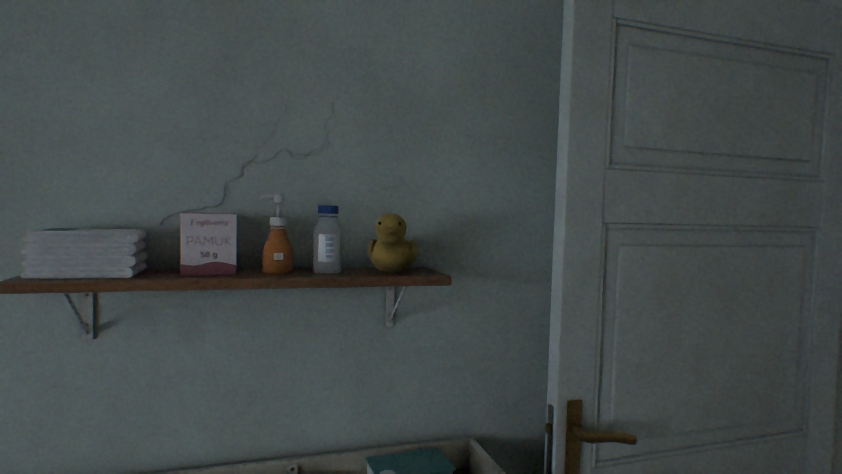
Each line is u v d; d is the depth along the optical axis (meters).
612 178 1.196
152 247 1.108
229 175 1.144
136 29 1.075
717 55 1.283
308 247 1.203
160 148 1.101
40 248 0.929
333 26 1.191
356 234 1.235
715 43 1.279
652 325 1.261
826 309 1.454
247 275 1.052
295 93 1.175
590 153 1.172
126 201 1.088
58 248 0.937
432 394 1.316
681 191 1.264
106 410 1.101
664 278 1.265
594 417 1.220
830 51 1.399
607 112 1.183
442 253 1.301
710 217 1.299
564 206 1.160
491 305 1.350
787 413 1.431
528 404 1.399
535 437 1.412
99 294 1.084
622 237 1.223
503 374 1.372
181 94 1.107
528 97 1.346
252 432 1.191
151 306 1.114
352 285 1.065
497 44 1.312
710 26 1.262
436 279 1.118
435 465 1.171
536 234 1.376
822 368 1.463
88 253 0.950
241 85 1.140
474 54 1.295
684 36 1.247
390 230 1.069
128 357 1.107
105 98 1.066
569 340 1.183
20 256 1.039
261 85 1.153
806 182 1.400
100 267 0.958
